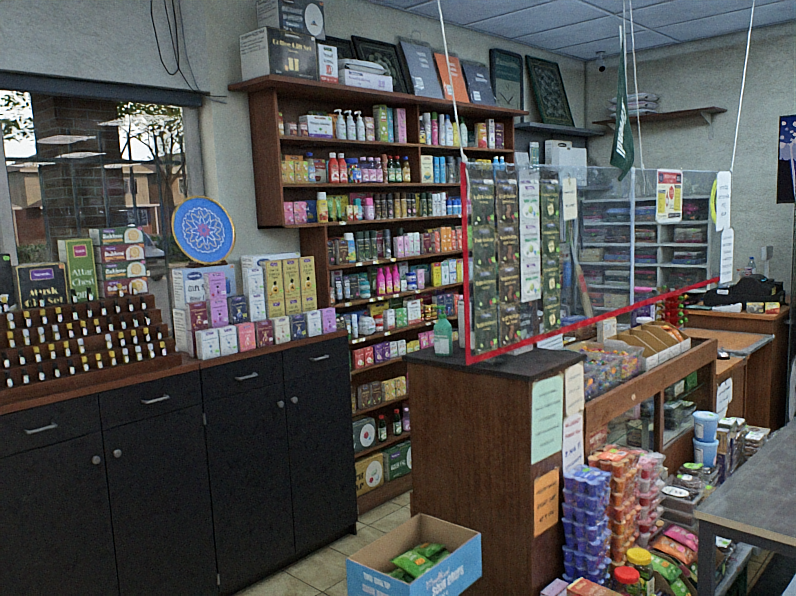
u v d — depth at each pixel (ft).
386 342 13.359
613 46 18.201
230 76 11.058
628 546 8.218
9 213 9.142
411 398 8.284
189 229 10.364
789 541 5.959
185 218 10.346
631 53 18.896
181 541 9.511
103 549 8.677
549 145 18.154
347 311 13.335
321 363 11.250
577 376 7.870
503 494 7.508
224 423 9.913
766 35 16.588
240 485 10.196
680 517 8.921
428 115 13.834
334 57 11.299
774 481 7.098
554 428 7.550
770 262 17.199
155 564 9.235
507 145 16.170
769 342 14.373
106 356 8.767
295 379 10.857
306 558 11.458
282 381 10.690
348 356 11.704
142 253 9.764
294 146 12.097
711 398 11.674
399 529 7.307
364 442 12.999
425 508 8.373
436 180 14.290
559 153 17.499
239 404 10.087
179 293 10.256
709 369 11.632
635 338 10.232
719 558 8.583
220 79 10.924
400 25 13.959
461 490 7.926
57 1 9.023
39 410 7.987
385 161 13.015
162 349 9.214
